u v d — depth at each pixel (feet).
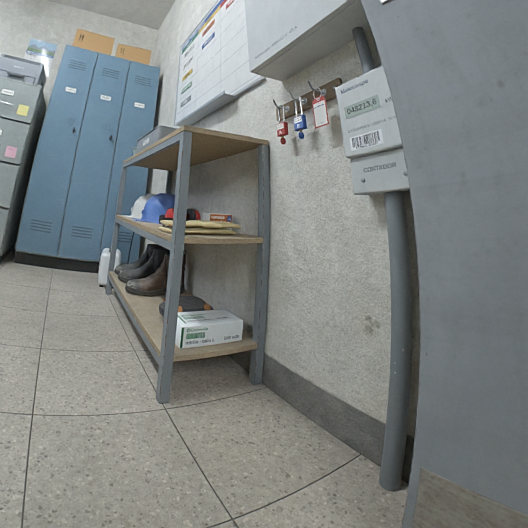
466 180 0.814
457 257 0.745
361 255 1.637
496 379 0.424
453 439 0.415
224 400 1.682
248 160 3.397
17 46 8.753
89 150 6.723
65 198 6.054
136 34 10.620
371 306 1.406
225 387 1.876
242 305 2.624
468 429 0.398
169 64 8.171
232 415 1.483
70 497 0.697
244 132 3.652
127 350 2.491
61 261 5.533
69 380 1.780
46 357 2.069
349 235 1.794
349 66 2.241
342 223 1.891
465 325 0.608
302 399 1.496
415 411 0.827
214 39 5.289
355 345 1.372
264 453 1.067
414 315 1.129
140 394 1.728
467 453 0.348
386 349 1.176
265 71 2.956
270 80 3.372
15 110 6.089
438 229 0.857
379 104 1.656
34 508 0.590
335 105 2.306
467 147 0.845
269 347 2.049
